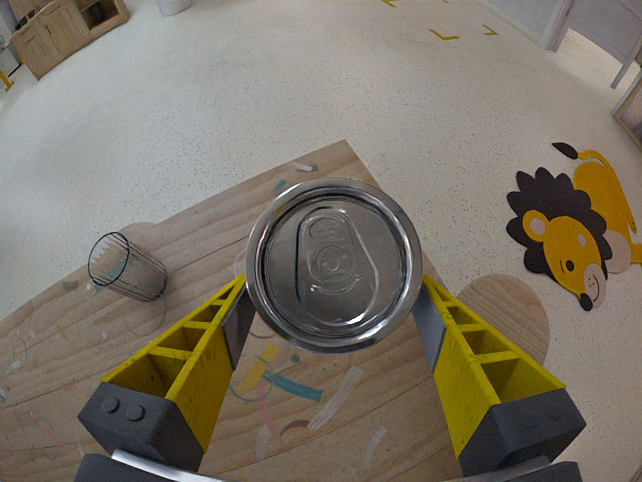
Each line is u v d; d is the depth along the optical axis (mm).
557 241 1138
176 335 76
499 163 1344
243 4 2270
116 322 341
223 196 415
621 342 903
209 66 1787
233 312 90
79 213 1331
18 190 1476
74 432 268
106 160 1479
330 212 100
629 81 1943
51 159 1558
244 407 298
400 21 1986
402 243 94
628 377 816
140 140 1519
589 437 742
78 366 312
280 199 98
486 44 1869
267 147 1423
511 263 1123
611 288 1025
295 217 101
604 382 841
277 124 1488
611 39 1343
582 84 1731
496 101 1551
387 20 1991
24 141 1735
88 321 341
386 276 94
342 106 1528
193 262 375
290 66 1715
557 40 1786
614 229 1143
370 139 1419
